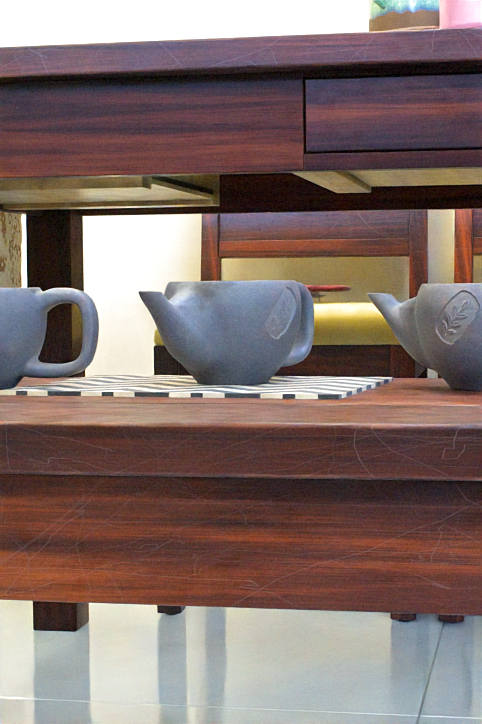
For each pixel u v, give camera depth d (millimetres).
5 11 3005
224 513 843
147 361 2989
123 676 2045
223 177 2270
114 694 1955
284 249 2756
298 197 2250
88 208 2115
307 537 834
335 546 831
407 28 1698
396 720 1826
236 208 2268
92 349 1068
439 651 2166
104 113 1473
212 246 2771
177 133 1460
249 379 1071
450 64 1402
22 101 1488
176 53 1428
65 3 2981
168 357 2391
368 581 829
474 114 1406
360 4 2874
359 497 827
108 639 2260
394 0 1817
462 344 1018
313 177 1543
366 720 1827
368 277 2898
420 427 801
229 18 2922
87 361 1068
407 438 802
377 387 1087
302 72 1435
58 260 2283
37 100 1485
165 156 1464
